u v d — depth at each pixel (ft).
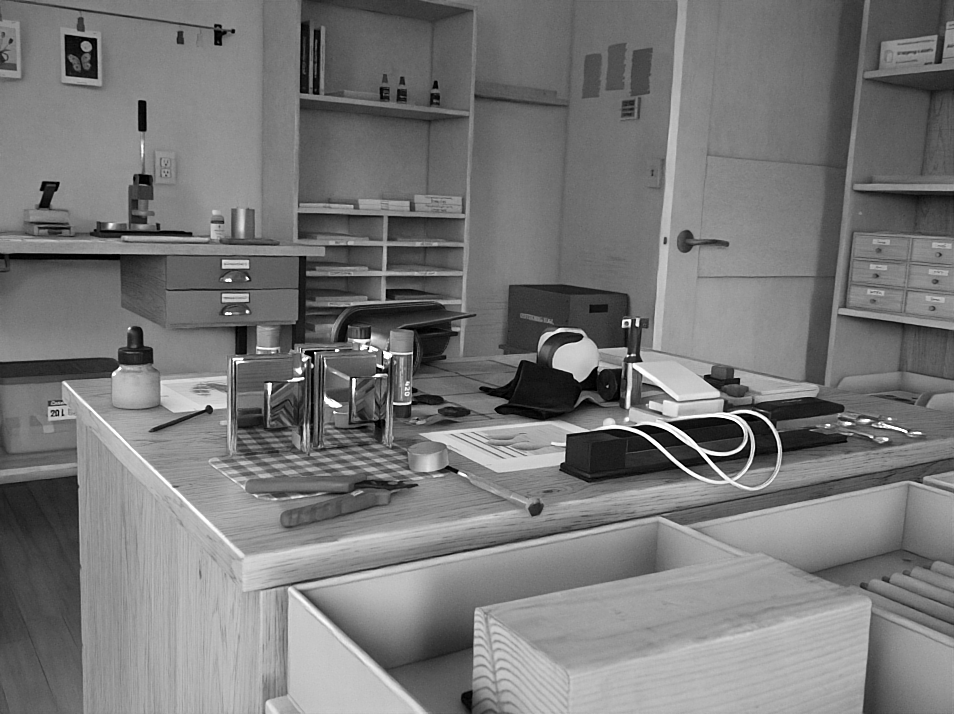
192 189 11.525
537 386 3.620
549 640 1.500
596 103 13.830
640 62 13.017
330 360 2.826
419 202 12.084
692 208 8.663
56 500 10.358
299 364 2.826
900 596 2.471
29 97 10.409
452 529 2.295
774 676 1.612
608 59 13.562
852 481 3.159
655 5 12.724
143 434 2.983
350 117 12.429
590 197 14.048
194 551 2.452
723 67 8.640
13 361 10.181
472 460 2.847
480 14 13.307
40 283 10.767
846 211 9.086
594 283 14.070
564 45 14.167
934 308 8.448
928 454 3.384
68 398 3.661
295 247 9.935
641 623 1.576
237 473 2.590
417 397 3.634
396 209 11.920
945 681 1.742
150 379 3.331
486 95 13.155
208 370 11.990
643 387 4.171
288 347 11.481
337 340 4.089
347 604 1.907
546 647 1.475
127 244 9.013
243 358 2.706
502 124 13.793
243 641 2.156
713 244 8.629
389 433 2.916
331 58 12.160
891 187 8.714
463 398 3.747
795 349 9.827
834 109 9.565
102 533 3.437
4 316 10.619
